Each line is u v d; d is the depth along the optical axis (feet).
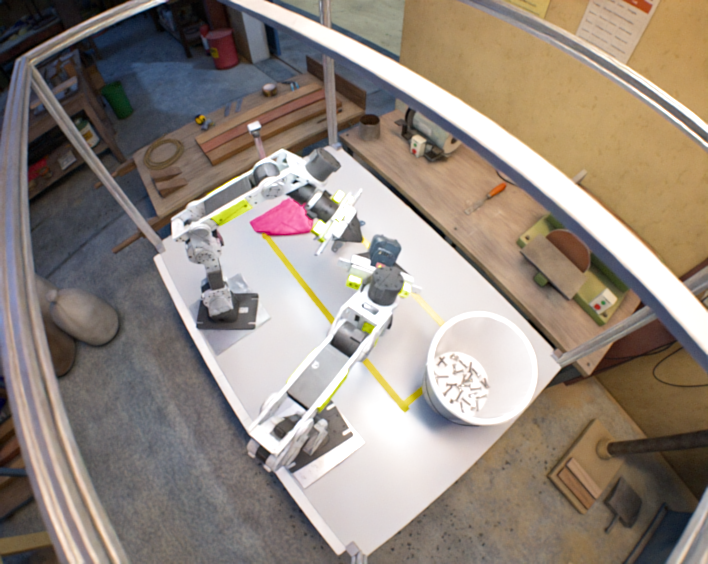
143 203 7.830
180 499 4.795
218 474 5.053
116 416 5.384
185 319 3.521
